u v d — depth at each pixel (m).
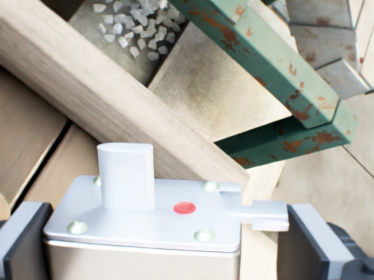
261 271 0.489
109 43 0.893
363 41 0.709
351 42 0.671
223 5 0.496
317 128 0.582
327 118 0.559
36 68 0.365
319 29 0.673
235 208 0.119
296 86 0.540
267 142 0.654
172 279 0.110
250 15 0.524
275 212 0.117
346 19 0.642
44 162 0.407
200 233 0.108
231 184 0.131
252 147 0.679
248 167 0.726
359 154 1.804
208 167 0.393
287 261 0.117
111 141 0.409
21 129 0.389
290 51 0.546
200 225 0.113
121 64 0.898
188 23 0.965
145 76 0.920
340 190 1.706
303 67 0.552
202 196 0.125
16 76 0.390
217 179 0.395
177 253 0.107
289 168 1.592
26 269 0.099
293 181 1.590
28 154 0.389
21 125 0.390
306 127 0.589
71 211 0.118
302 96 0.547
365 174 1.801
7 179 0.375
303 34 0.695
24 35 0.334
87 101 0.371
